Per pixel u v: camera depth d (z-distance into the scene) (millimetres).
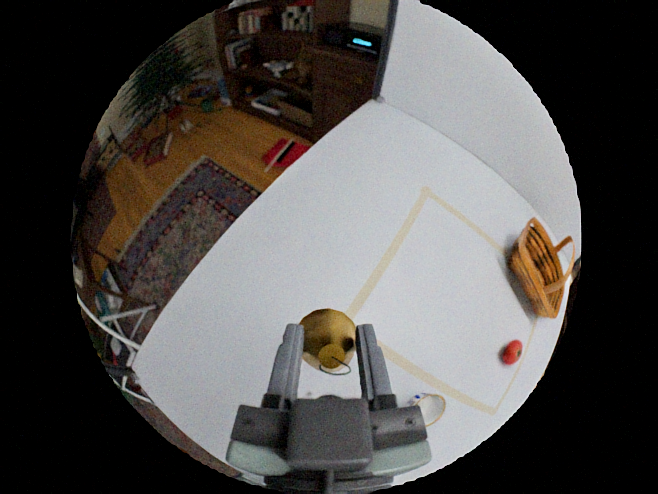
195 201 1309
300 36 815
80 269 466
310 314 170
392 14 295
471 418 268
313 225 419
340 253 400
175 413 256
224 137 1549
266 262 389
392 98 564
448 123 512
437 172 488
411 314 361
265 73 1215
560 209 370
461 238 422
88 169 1169
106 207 1289
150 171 1424
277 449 52
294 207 433
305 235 411
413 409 68
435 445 249
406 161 494
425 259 401
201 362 312
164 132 1501
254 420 64
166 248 1176
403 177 474
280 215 425
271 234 409
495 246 418
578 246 312
